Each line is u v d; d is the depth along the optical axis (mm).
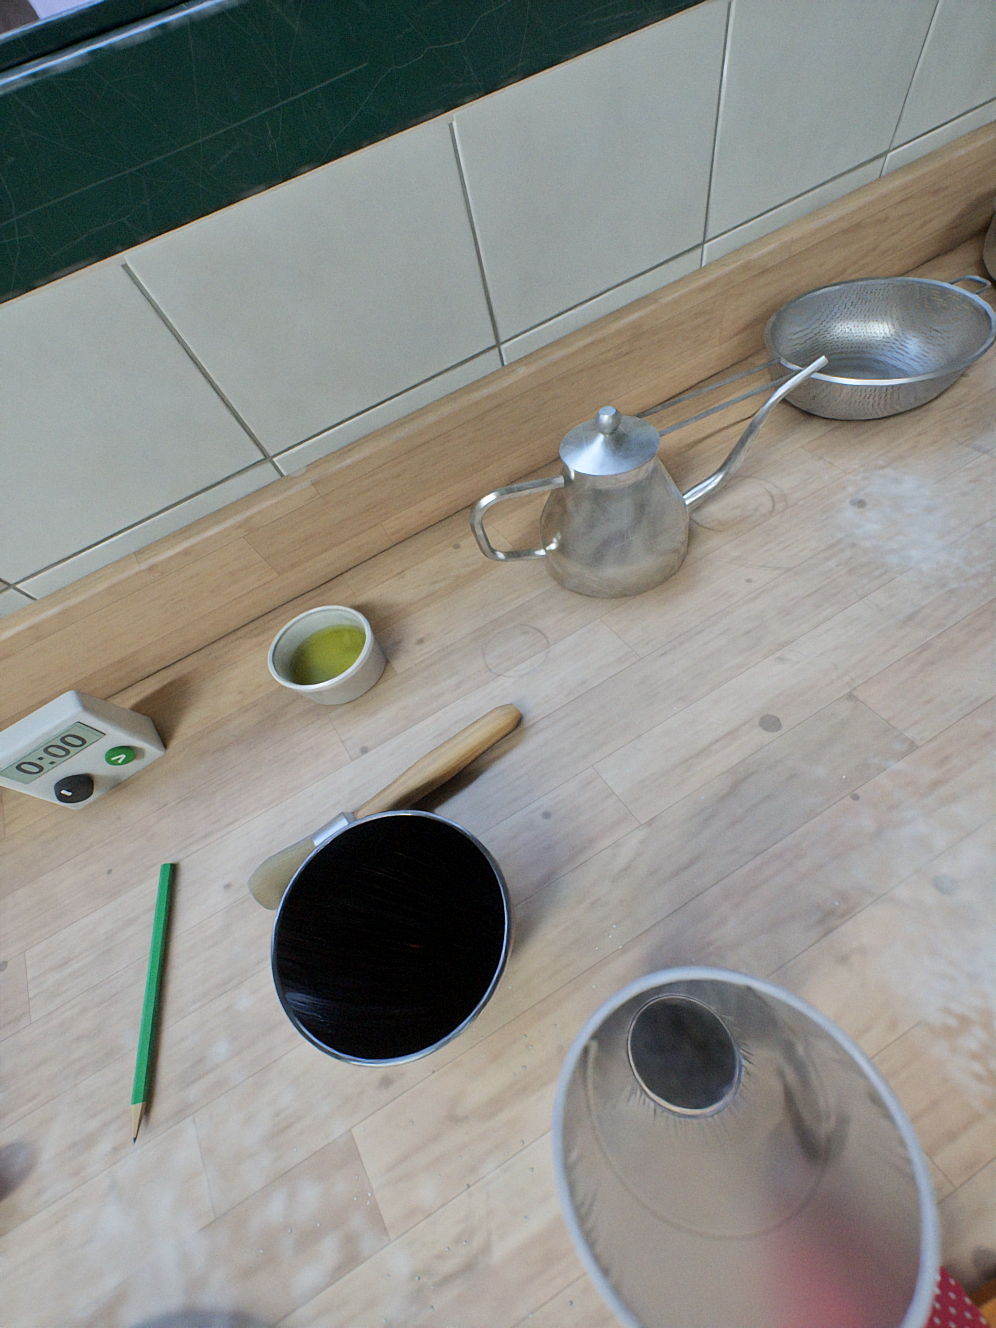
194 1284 252
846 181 470
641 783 335
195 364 332
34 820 403
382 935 301
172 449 361
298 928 279
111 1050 311
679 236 429
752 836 307
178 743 416
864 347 496
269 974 316
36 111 234
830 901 284
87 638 401
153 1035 307
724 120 380
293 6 247
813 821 306
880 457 436
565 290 415
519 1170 252
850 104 418
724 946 282
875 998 260
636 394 494
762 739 335
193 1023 310
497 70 300
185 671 454
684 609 395
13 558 362
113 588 382
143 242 282
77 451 335
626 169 372
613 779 339
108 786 403
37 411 310
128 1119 291
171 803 389
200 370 336
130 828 385
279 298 328
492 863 262
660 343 463
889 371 482
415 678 407
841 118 423
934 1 392
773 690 350
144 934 343
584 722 363
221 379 344
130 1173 279
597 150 354
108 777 398
